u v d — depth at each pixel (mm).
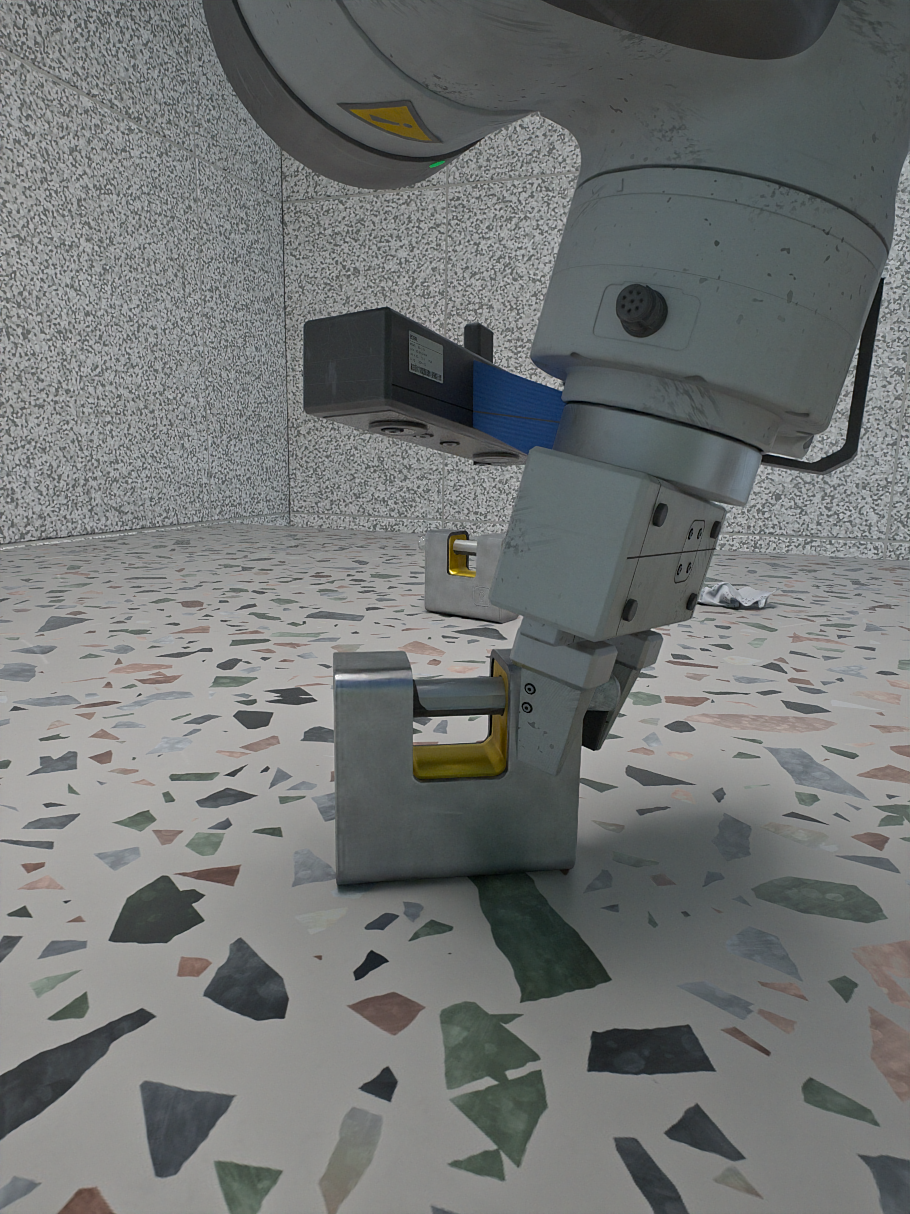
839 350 199
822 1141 154
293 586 778
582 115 202
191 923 222
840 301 193
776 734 383
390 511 1824
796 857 265
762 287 185
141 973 200
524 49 163
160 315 1450
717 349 188
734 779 328
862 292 198
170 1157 148
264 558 978
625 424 209
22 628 578
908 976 204
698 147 184
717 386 193
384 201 1699
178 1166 147
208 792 307
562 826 245
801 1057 176
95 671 470
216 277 1589
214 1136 153
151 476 1463
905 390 1431
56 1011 186
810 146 182
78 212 1260
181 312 1502
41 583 770
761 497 1545
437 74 183
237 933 218
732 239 184
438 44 171
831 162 183
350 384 212
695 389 202
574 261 208
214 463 1632
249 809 293
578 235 209
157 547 1068
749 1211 140
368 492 1835
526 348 1650
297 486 1897
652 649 262
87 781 315
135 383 1406
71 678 455
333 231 1751
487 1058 174
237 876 247
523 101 194
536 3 151
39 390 1219
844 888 246
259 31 216
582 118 203
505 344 1664
